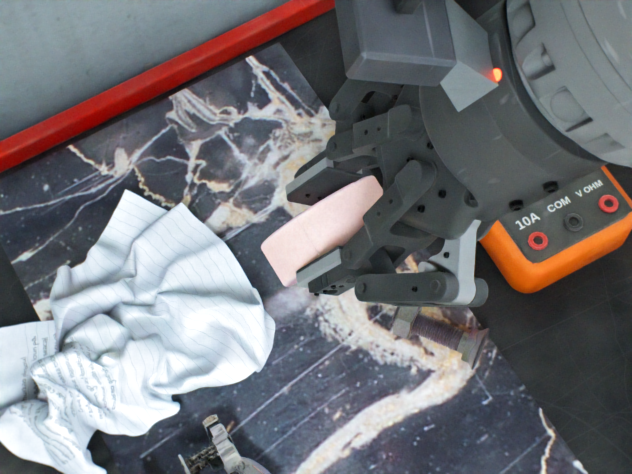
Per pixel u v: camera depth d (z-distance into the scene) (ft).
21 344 2.198
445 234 1.459
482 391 2.157
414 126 1.503
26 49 2.362
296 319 2.228
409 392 2.157
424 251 2.295
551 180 1.358
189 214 2.295
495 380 2.167
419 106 1.523
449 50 1.195
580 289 2.257
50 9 2.304
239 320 2.145
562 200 2.203
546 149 1.302
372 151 1.614
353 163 1.687
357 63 1.167
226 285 2.255
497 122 1.309
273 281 2.267
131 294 2.191
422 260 2.285
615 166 2.386
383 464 2.093
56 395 1.960
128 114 2.457
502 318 2.229
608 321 2.225
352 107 1.662
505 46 1.303
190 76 2.492
